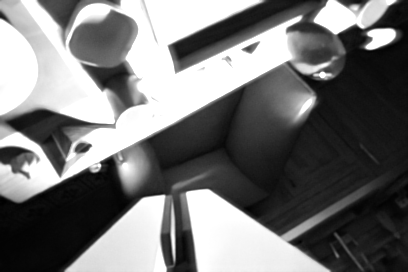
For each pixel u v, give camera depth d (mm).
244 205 1538
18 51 477
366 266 2188
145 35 579
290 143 1279
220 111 1302
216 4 591
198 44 639
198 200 88
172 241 71
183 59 639
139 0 507
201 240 59
